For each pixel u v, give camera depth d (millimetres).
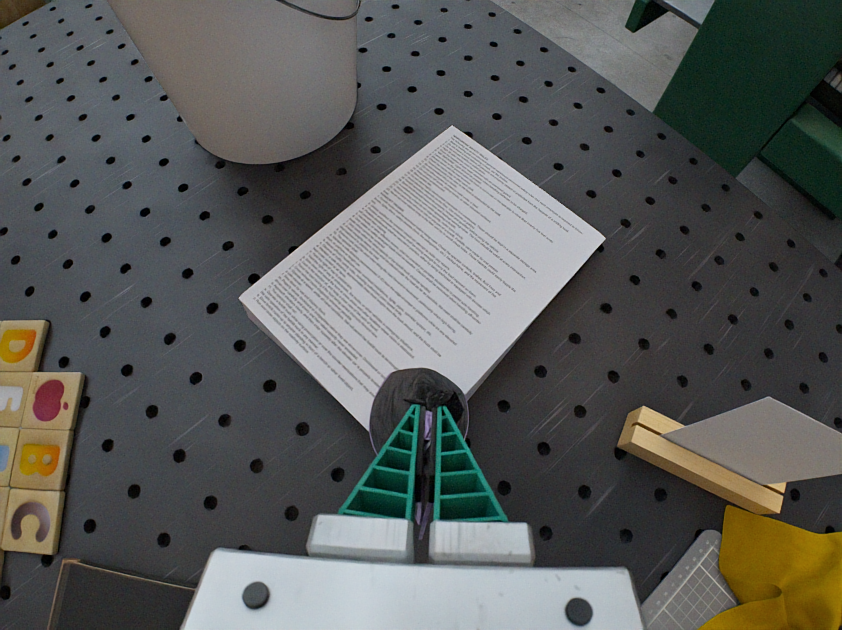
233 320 451
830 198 541
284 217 501
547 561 373
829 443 270
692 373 444
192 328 446
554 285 443
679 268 492
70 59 605
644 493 397
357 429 413
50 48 616
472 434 415
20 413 395
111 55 607
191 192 511
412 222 465
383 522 124
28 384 407
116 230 488
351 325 419
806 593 334
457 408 177
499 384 434
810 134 517
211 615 94
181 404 415
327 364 404
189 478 390
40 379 409
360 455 404
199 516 377
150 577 352
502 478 400
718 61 552
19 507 363
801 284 491
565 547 378
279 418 414
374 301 429
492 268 448
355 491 138
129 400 414
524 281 443
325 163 532
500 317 427
